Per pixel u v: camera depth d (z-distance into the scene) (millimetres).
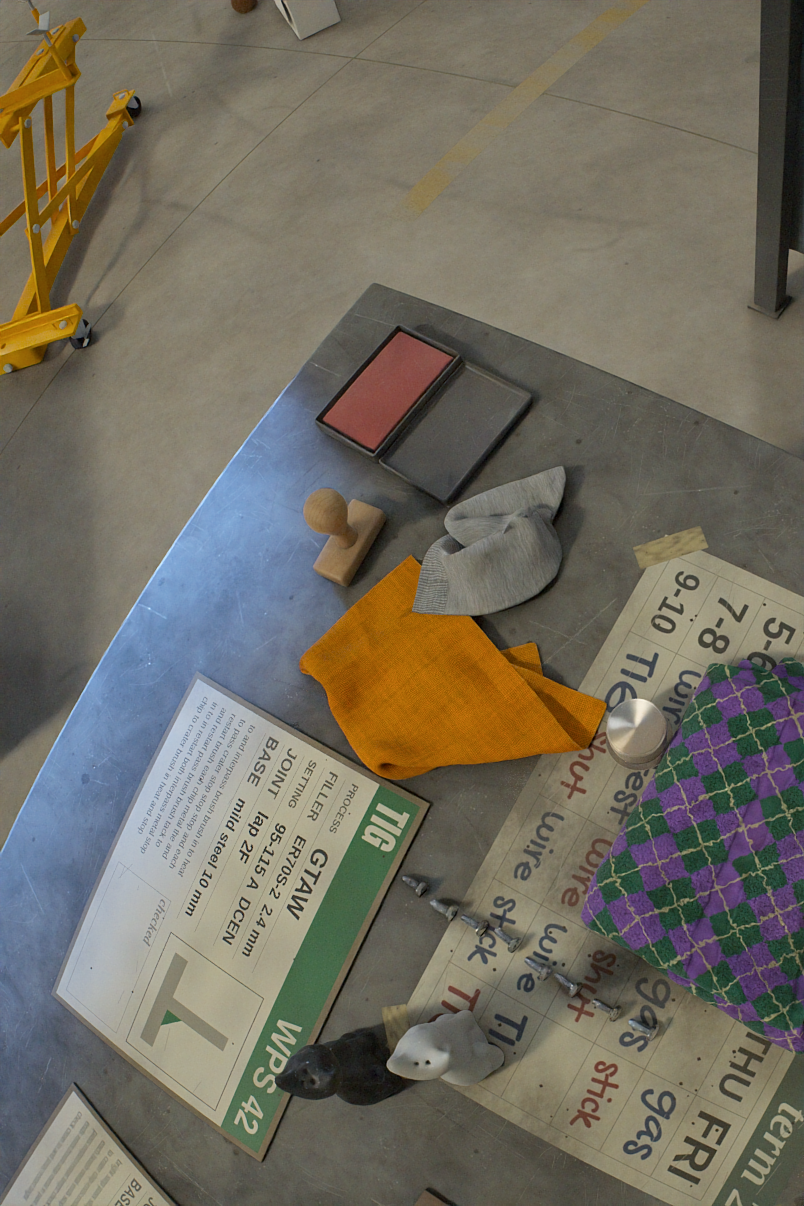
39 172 2019
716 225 1725
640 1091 559
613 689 642
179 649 667
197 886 607
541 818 617
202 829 620
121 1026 574
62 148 2045
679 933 556
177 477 1607
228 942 594
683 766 593
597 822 614
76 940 595
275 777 630
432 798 624
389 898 604
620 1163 544
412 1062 470
